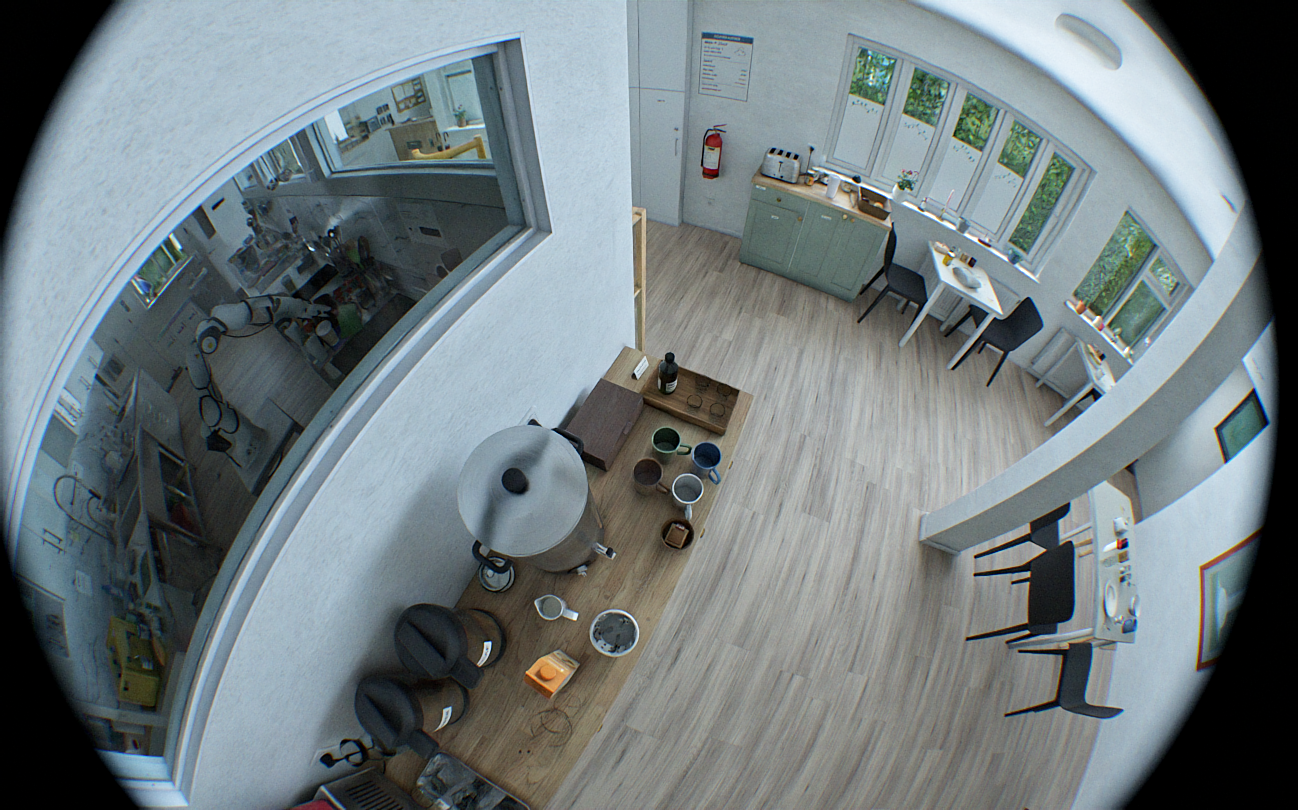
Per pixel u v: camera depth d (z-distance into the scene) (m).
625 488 1.011
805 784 0.925
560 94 0.501
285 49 0.127
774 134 2.340
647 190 3.200
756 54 1.868
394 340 0.499
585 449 0.991
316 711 0.354
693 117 2.533
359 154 4.490
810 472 1.931
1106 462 0.550
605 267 0.944
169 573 0.760
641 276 1.765
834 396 2.224
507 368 0.720
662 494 0.998
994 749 0.660
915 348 2.468
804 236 2.488
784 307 2.714
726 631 1.473
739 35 1.793
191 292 2.446
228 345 2.845
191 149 0.100
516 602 0.824
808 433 2.076
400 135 4.056
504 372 0.715
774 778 0.979
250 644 0.243
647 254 3.123
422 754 0.382
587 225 0.779
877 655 1.288
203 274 2.659
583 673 0.720
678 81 2.212
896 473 1.879
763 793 0.933
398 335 0.505
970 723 0.860
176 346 2.373
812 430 2.087
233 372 2.553
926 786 0.699
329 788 0.277
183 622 0.627
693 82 2.271
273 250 2.297
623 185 0.844
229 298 3.291
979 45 0.882
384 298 1.624
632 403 1.073
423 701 0.492
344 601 0.440
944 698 1.027
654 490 0.962
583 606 0.823
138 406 1.305
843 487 1.862
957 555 1.517
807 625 1.447
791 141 2.316
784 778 0.970
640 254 1.656
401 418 0.495
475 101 3.292
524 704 0.664
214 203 2.362
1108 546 0.648
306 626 0.356
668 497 0.992
